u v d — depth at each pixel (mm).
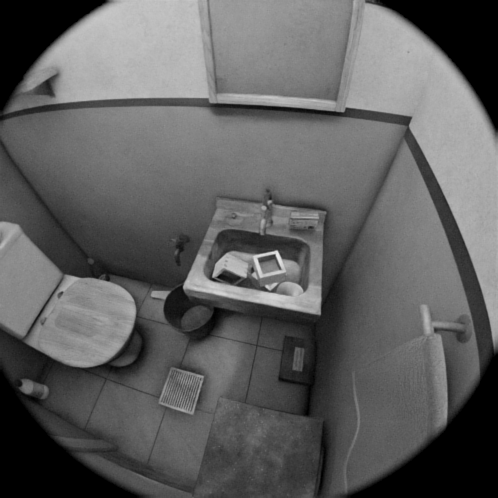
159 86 615
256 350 1362
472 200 306
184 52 537
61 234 1355
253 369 1298
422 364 262
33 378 1208
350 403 637
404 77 469
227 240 886
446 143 383
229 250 923
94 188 1010
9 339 1056
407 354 297
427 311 297
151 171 863
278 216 870
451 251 343
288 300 665
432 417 216
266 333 1423
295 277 850
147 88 625
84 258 1567
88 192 1041
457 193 344
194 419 1146
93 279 1171
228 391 1230
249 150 711
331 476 606
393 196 602
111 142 797
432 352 258
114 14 479
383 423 327
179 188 898
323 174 716
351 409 619
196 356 1351
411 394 269
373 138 596
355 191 734
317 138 635
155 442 1075
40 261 1062
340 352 841
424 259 419
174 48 533
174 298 1380
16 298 948
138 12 474
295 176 744
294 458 655
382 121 557
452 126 363
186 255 1264
